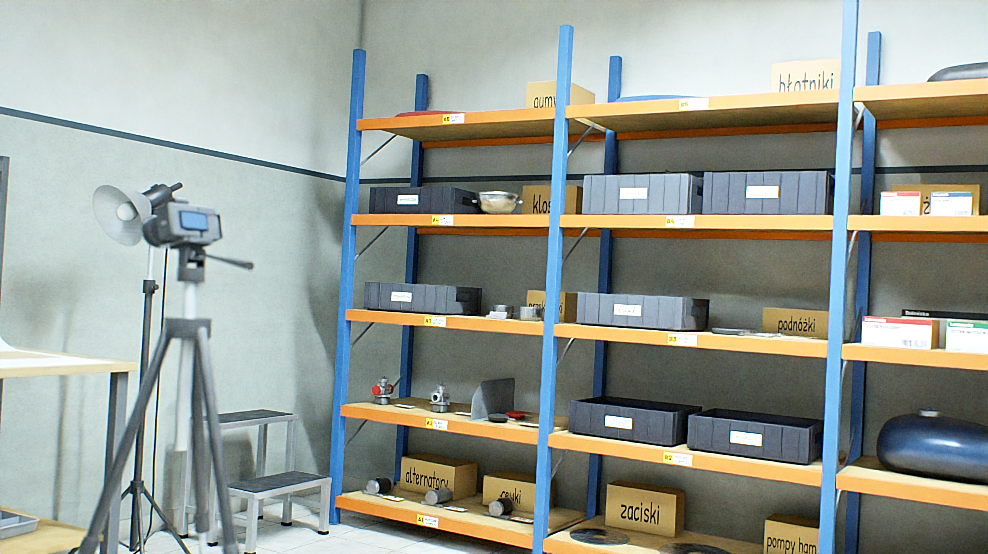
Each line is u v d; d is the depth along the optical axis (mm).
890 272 3253
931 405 3167
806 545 3177
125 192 2874
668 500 3461
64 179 3200
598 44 3876
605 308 3313
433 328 4241
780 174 3016
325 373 4401
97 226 3317
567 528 3497
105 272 3352
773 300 3457
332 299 4426
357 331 4468
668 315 3191
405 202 3785
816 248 3386
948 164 3174
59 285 3197
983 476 2743
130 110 3419
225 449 3876
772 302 3459
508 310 3702
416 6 4374
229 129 3834
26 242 3088
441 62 4285
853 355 2817
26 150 3077
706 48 3635
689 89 3663
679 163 3670
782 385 3426
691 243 3630
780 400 3428
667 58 3716
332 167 4393
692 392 3601
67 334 3230
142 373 3025
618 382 3761
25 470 3114
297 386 4238
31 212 3100
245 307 3945
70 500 3263
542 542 3329
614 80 3762
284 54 4093
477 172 4156
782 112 3204
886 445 2906
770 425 2998
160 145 3539
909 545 3183
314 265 4309
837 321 2843
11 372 2315
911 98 2772
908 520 3188
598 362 3742
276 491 3418
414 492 3974
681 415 3235
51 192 3160
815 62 3152
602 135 3797
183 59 3619
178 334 1771
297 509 4054
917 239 3171
